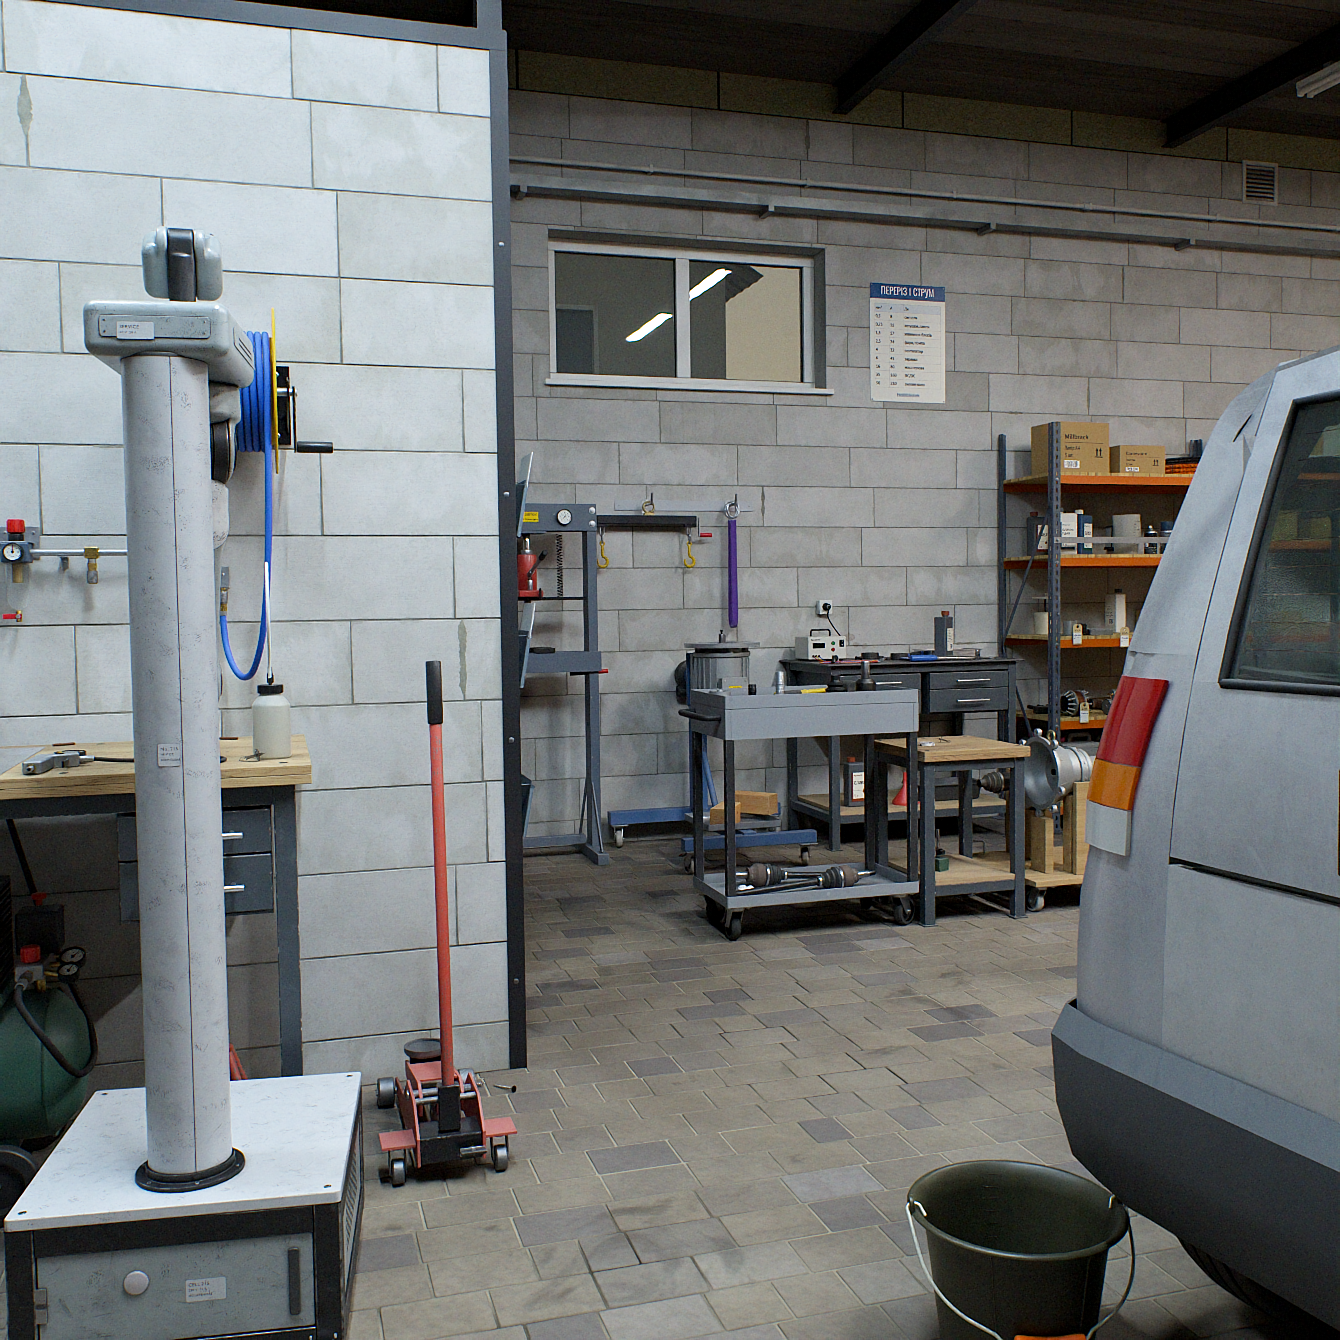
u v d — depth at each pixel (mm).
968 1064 3244
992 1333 1862
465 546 3170
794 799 6515
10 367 2866
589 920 4775
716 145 6323
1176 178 7083
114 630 2950
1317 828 1501
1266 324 7293
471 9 5590
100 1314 1867
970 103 6706
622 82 6174
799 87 6432
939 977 3994
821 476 6554
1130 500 7086
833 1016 3634
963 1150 2740
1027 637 6610
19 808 2330
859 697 4476
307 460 3055
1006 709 6268
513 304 6070
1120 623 6854
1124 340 7033
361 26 3045
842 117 6505
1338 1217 1439
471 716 3191
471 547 3174
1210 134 7133
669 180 6262
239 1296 1899
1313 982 1502
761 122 6384
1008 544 6880
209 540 1941
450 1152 2610
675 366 6475
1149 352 7080
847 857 5878
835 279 6532
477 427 3166
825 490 6565
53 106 2869
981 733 6881
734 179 6357
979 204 6746
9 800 2325
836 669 5997
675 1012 3690
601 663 5918
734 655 5768
